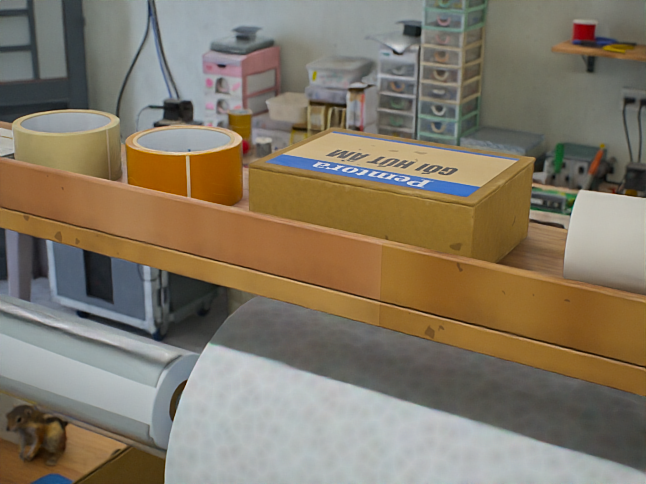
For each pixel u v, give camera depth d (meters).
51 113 0.910
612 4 3.390
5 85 4.320
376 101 3.720
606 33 3.429
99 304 4.005
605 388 0.713
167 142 0.865
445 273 0.617
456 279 0.614
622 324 0.567
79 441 1.853
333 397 0.743
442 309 0.625
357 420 0.726
